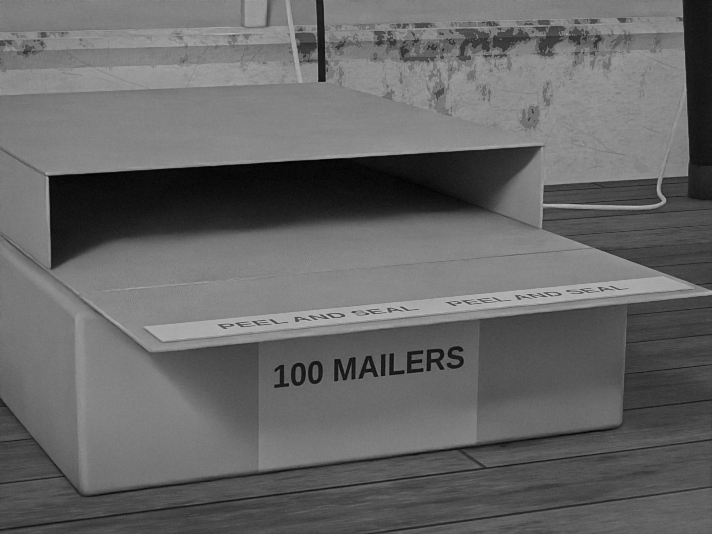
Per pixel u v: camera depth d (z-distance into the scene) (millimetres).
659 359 1003
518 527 745
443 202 1001
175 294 780
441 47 1487
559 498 780
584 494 785
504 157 957
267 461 803
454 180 1012
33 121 974
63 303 776
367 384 815
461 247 883
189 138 920
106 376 765
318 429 810
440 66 1490
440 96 1495
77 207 975
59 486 788
